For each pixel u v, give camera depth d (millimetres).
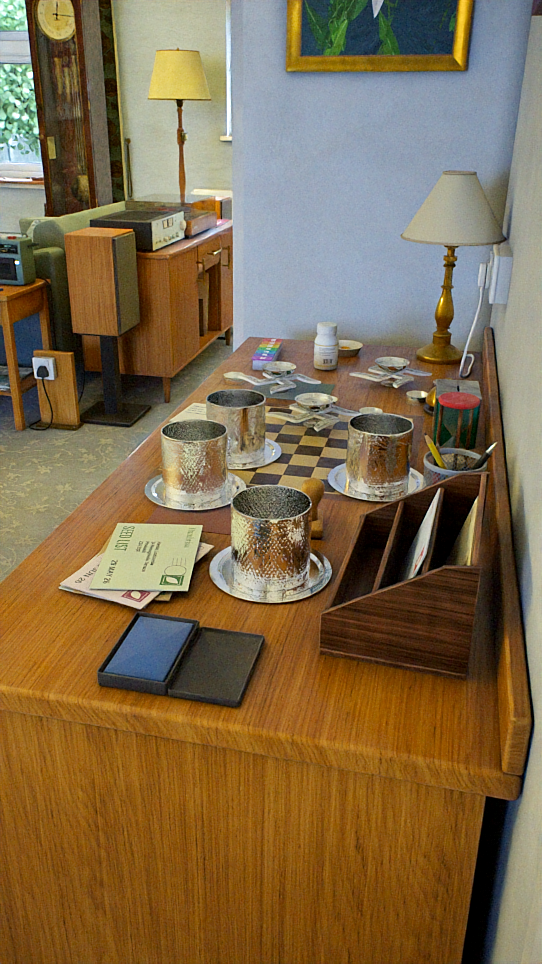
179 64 4716
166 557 1001
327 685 800
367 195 2049
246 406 1362
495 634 866
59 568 999
